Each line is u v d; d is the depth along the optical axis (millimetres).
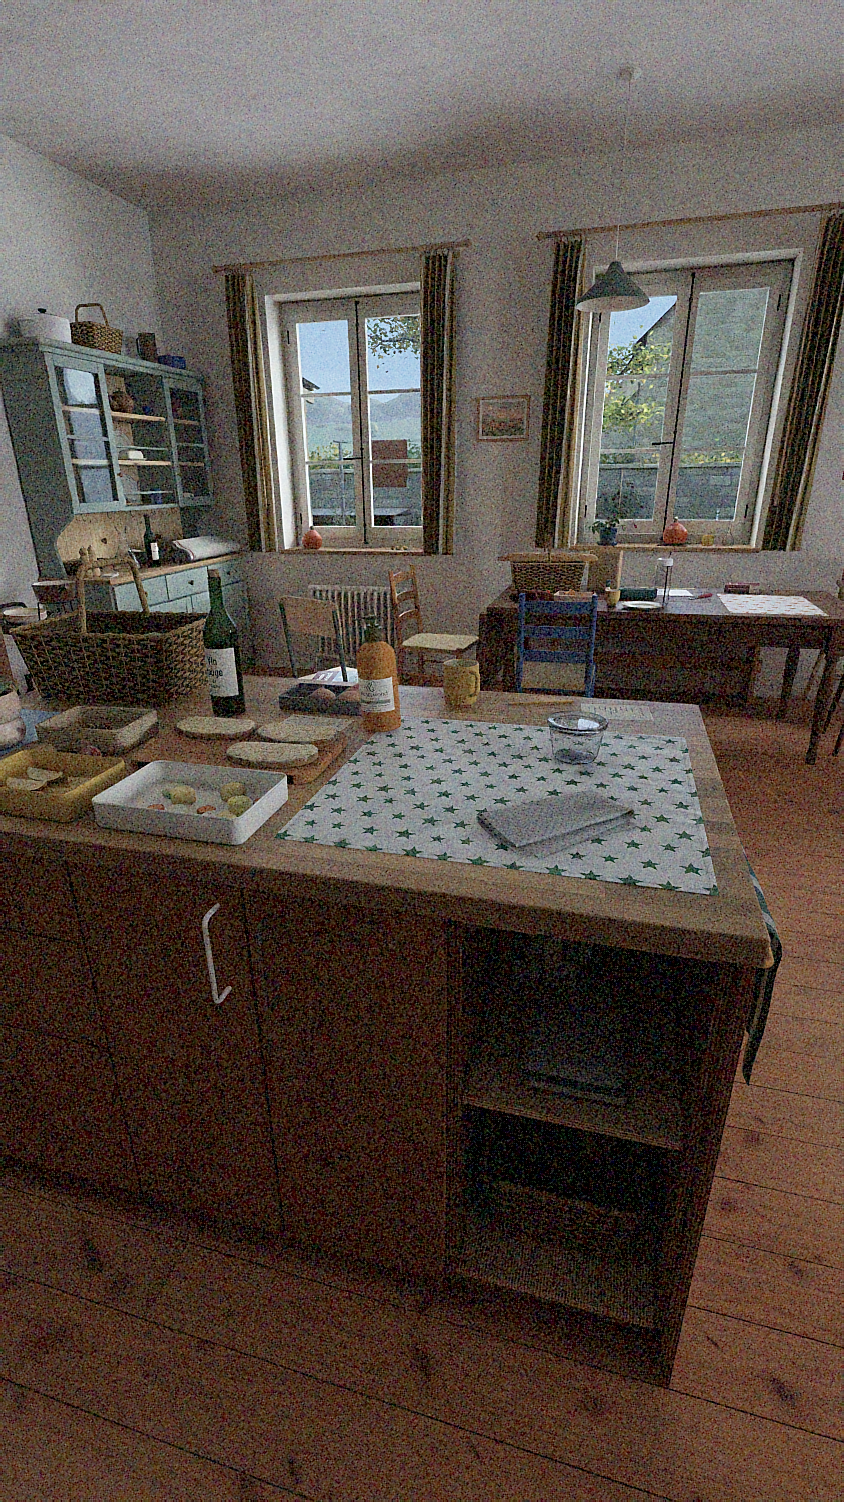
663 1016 1230
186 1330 1230
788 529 4110
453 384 4354
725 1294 1272
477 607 4954
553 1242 1226
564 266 4002
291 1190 1221
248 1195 1261
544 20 2711
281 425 4961
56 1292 1290
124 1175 1346
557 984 1299
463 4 2612
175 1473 1053
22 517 3860
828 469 4093
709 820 1054
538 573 3984
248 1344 1208
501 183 4016
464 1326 1230
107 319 4338
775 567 4354
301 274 4475
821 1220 1395
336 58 2937
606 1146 1362
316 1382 1156
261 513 4953
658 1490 1028
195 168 3956
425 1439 1086
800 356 3764
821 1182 1470
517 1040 1183
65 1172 1514
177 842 1013
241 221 4457
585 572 4670
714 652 4634
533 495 4582
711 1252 1340
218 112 3356
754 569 4390
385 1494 1028
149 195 4322
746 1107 1645
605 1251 1196
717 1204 1428
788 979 2057
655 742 1361
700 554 4442
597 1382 1151
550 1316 1242
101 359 3913
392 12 2651
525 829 1015
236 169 3976
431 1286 1291
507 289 4199
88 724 1437
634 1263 1208
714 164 3733
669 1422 1101
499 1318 1240
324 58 2936
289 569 5235
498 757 1299
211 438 5029
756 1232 1375
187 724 1397
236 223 4469
